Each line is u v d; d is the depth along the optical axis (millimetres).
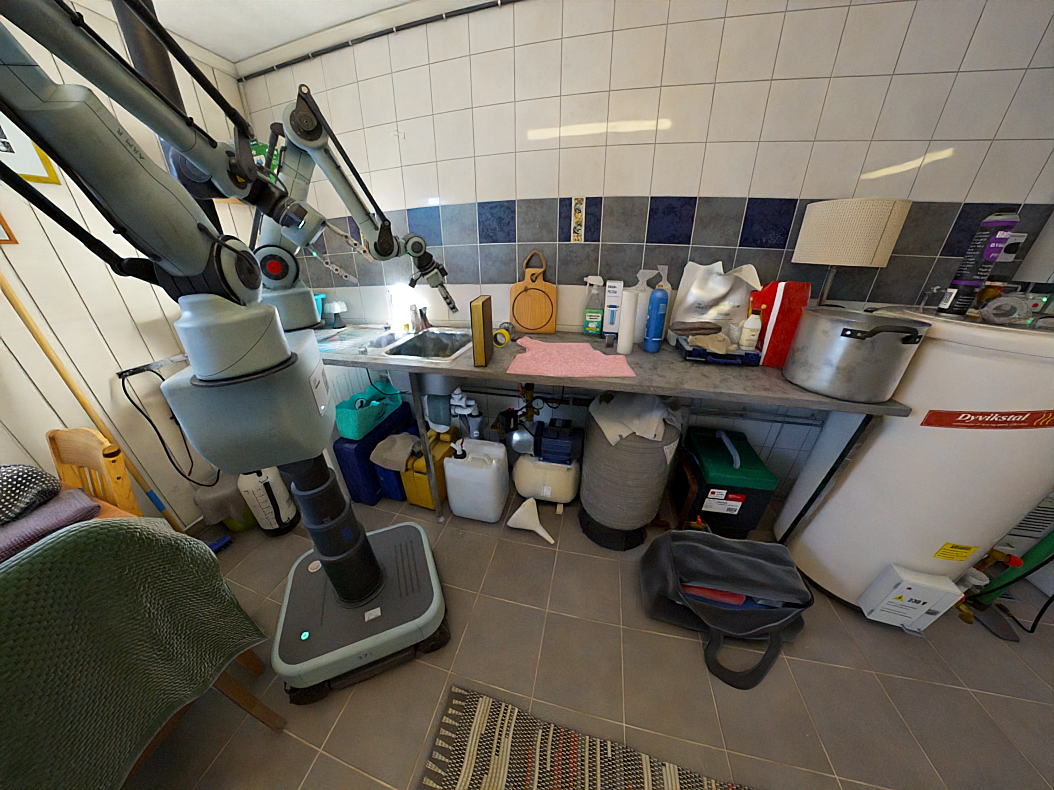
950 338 718
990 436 690
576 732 798
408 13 1095
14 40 210
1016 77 776
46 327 908
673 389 921
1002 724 729
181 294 391
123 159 272
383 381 1986
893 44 824
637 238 1285
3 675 318
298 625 870
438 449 1703
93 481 828
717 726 796
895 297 1107
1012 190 881
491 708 854
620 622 1092
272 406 523
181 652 520
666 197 1190
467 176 1344
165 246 335
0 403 825
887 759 697
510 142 1242
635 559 1342
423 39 1141
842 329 768
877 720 770
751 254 1192
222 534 1434
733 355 1080
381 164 1407
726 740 767
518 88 1147
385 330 1675
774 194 1084
